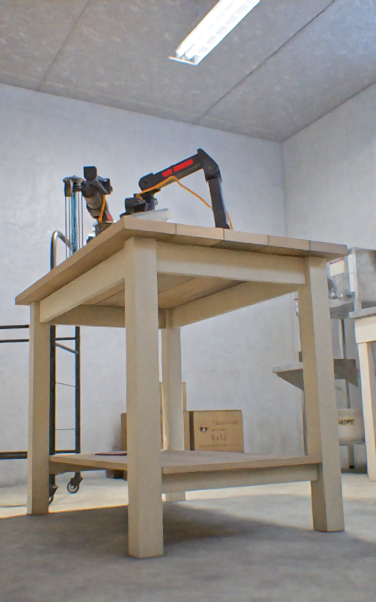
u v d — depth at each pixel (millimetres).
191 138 5049
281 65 4281
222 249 1971
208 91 4586
